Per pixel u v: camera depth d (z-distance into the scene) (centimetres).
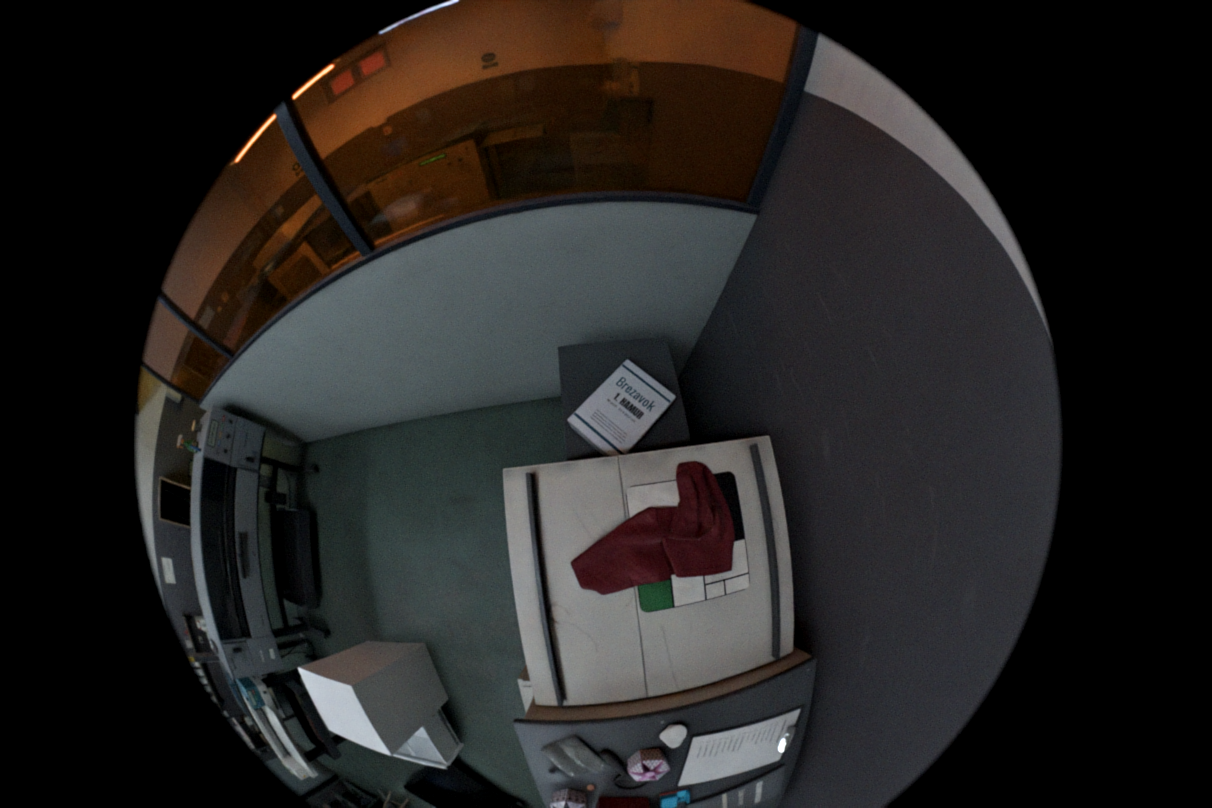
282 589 98.7
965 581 12.3
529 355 123.2
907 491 30.1
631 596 52.5
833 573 49.9
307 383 95.1
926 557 23.2
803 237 44.4
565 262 75.4
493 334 104.0
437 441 163.8
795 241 47.6
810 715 40.9
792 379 64.5
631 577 52.2
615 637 50.1
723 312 95.5
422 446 163.0
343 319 70.2
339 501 151.9
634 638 49.9
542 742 36.4
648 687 46.3
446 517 151.0
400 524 149.1
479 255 66.3
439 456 161.2
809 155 27.9
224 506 58.9
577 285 85.9
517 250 67.8
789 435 69.3
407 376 118.5
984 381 11.3
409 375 118.2
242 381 64.9
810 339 54.1
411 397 139.2
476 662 126.5
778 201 46.5
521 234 62.6
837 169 23.7
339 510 150.0
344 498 152.6
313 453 162.0
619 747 36.1
